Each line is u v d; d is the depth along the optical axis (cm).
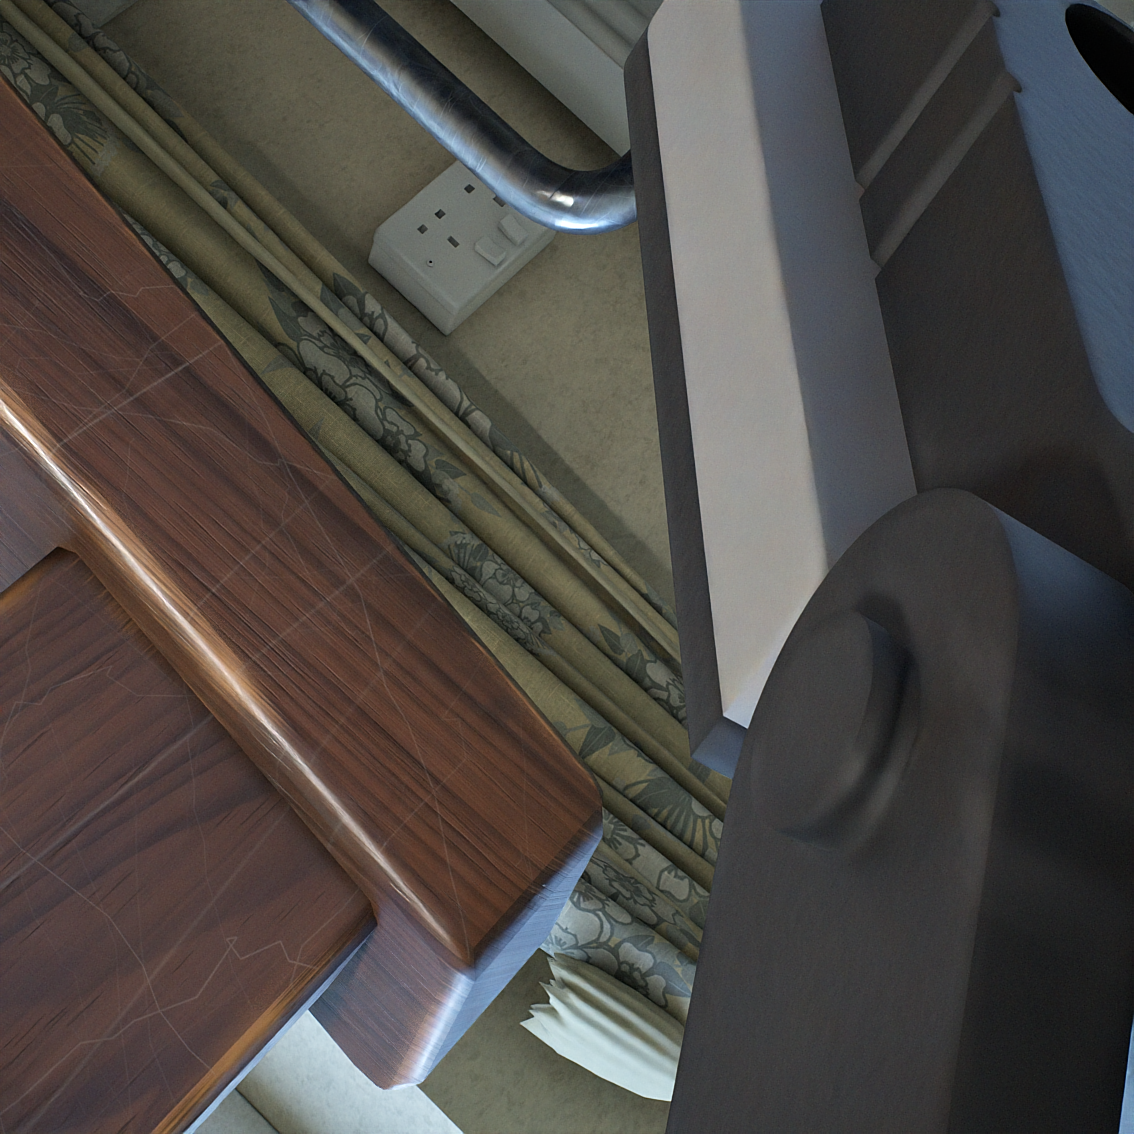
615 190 157.6
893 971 6.3
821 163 9.2
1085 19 9.5
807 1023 6.6
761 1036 6.7
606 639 186.8
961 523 6.8
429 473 189.6
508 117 229.4
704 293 9.0
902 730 6.6
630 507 211.9
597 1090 184.9
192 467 41.9
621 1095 185.3
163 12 223.3
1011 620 6.4
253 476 42.4
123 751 40.1
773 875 7.0
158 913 39.1
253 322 192.6
